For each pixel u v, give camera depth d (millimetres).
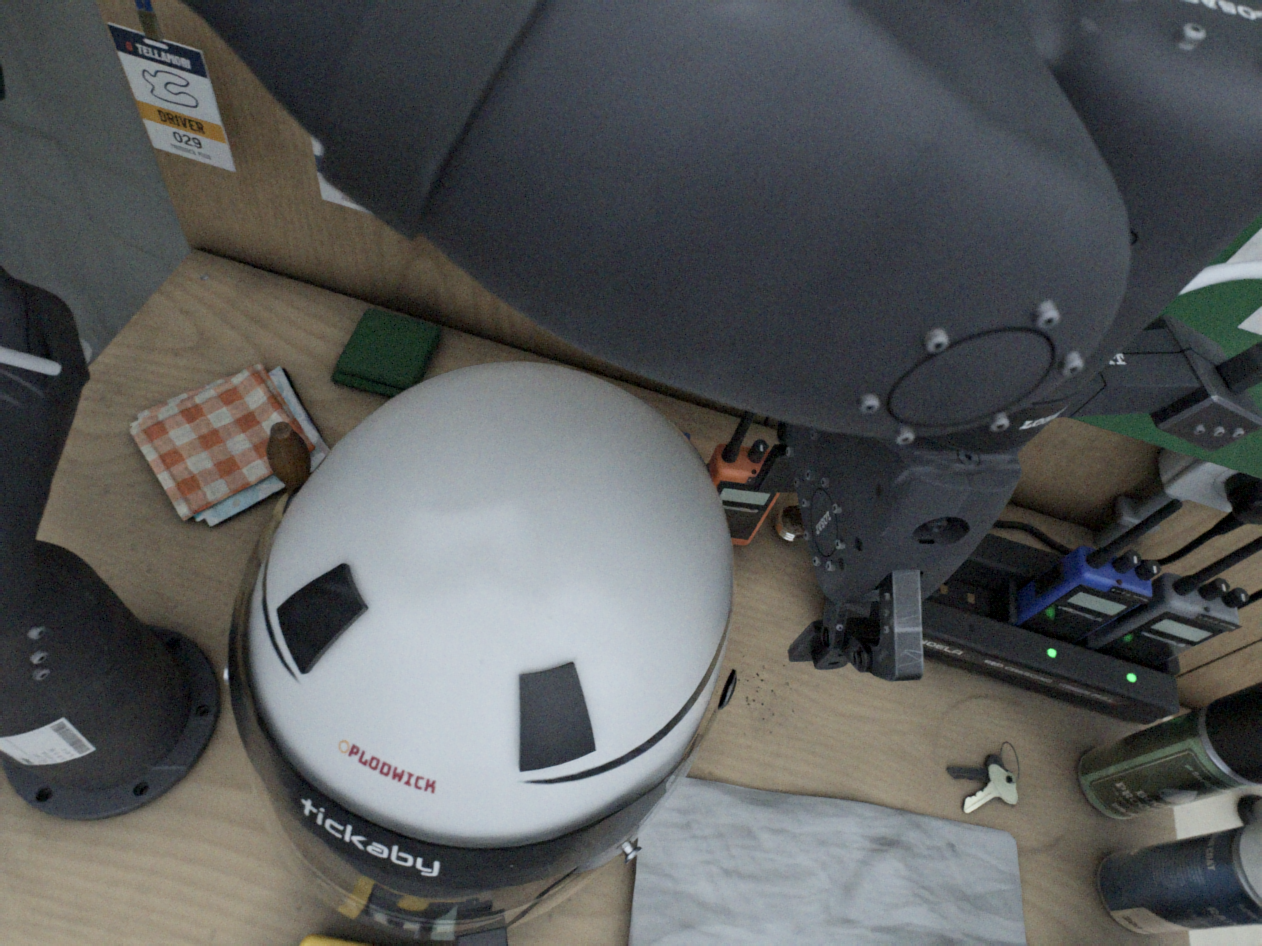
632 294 128
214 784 533
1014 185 123
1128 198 189
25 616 343
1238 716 499
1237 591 579
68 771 468
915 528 297
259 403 679
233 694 390
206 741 540
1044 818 612
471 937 422
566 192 115
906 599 322
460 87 106
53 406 364
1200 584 572
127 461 648
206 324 734
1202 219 190
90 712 430
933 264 127
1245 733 493
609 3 100
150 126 599
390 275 749
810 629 375
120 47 549
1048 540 750
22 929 475
